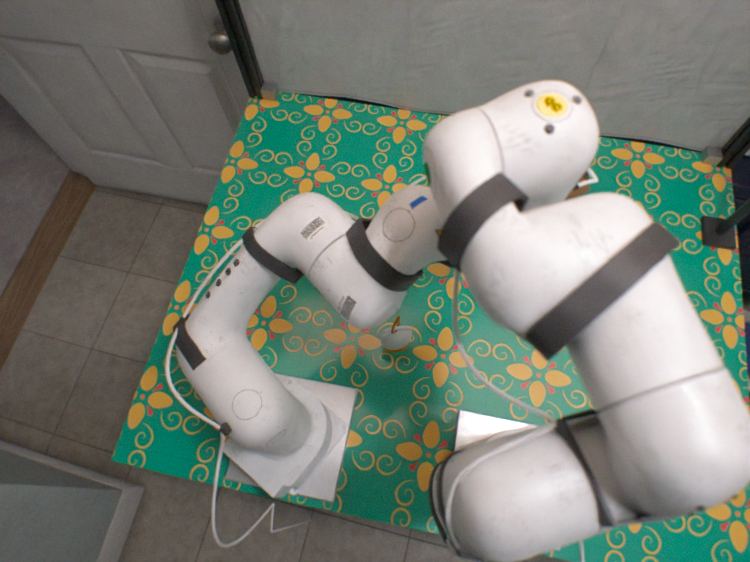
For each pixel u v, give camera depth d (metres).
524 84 0.976
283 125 1.089
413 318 0.911
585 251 0.312
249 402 0.562
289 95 1.122
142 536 1.589
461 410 0.830
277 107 1.109
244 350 0.600
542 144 0.349
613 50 0.869
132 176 1.963
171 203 2.074
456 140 0.354
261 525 1.600
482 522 0.344
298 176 1.037
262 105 1.112
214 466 0.818
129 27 1.239
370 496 0.797
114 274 1.952
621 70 0.903
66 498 1.269
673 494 0.280
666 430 0.278
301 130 1.083
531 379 0.865
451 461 0.407
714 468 0.265
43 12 1.243
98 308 1.898
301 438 0.700
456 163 0.347
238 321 0.608
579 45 0.880
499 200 0.327
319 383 0.850
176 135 1.655
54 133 1.783
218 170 1.802
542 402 0.850
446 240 0.350
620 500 0.339
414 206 0.478
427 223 0.476
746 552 0.754
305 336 0.901
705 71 0.874
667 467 0.275
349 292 0.506
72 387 1.781
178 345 0.594
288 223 0.538
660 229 0.325
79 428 1.725
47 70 1.461
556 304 0.315
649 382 0.286
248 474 0.727
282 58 1.037
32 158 2.178
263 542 1.580
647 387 0.287
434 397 0.855
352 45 0.982
